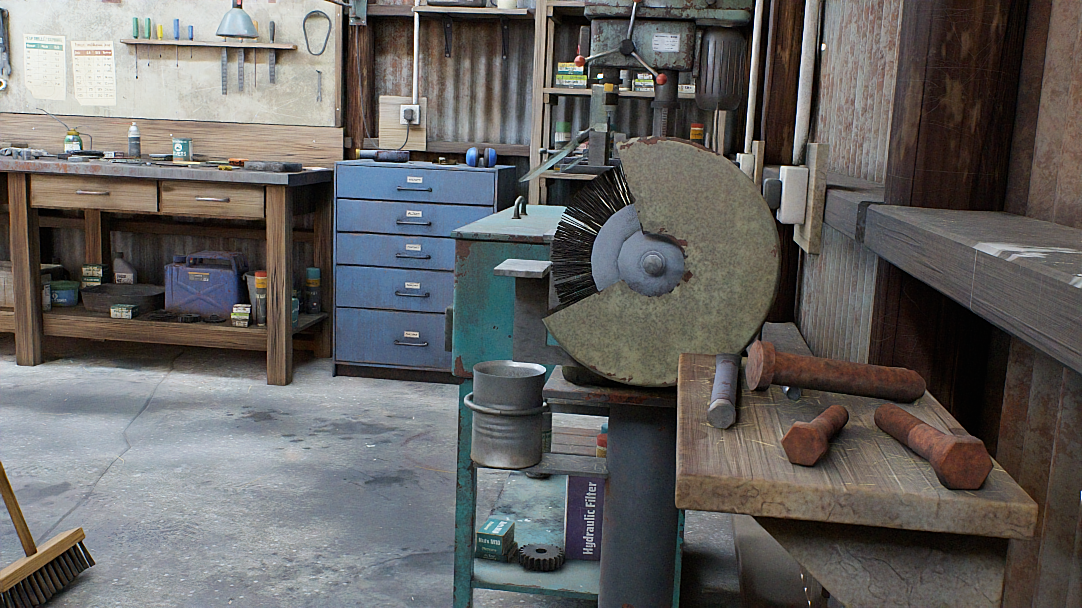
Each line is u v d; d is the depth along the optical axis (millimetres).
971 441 571
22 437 3430
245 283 4540
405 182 4238
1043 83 1041
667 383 978
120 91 4804
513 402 1173
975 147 1091
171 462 3246
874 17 2033
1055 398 988
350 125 4729
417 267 4291
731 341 962
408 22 4744
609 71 3258
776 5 2823
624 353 978
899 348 1149
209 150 4789
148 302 4484
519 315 1050
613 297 971
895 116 1146
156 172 4112
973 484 573
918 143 1113
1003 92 1090
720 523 2931
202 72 4736
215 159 4792
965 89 1081
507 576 2094
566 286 997
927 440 605
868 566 617
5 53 4824
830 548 619
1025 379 1066
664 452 1161
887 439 669
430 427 3745
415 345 4305
